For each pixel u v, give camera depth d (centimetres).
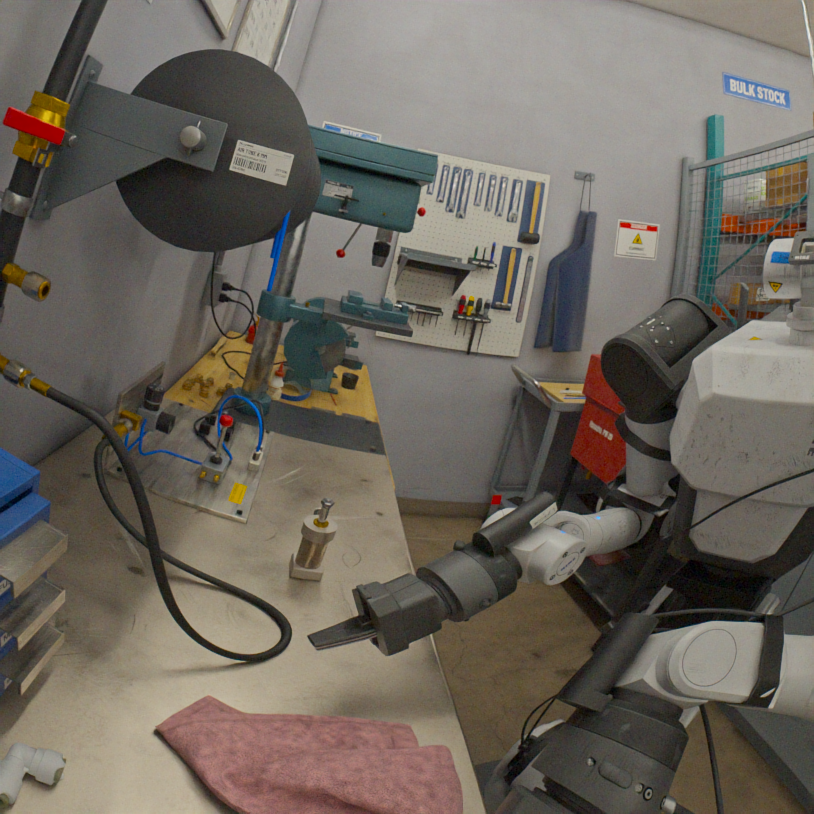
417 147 235.9
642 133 240.3
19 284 35.3
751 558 13.8
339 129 238.2
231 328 197.5
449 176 228.6
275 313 115.6
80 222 60.3
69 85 44.2
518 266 211.0
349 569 41.5
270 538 46.7
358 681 16.4
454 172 229.4
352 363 146.1
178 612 20.2
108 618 18.7
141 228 82.9
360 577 39.6
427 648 22.9
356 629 20.4
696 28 267.8
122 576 27.8
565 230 219.6
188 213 55.6
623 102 247.4
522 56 256.8
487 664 48.3
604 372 47.4
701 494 24.8
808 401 20.7
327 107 242.7
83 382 62.9
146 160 53.4
